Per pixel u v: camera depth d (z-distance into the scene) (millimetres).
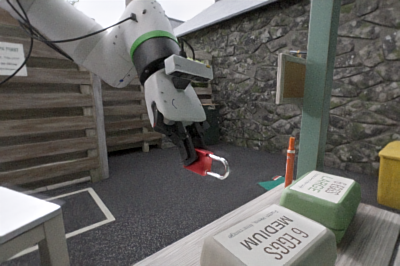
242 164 3310
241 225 266
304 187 373
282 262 206
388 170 1967
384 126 2646
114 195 2298
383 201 2041
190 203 2127
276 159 3547
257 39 3863
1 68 1929
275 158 3603
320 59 482
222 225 380
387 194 2007
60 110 2381
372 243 329
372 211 419
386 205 2029
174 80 371
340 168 3083
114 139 3629
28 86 2166
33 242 417
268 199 473
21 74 2026
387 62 2540
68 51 457
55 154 2410
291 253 217
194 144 370
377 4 2543
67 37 434
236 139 4586
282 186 540
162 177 2806
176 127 347
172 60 320
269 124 3917
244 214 415
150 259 301
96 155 2621
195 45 5224
